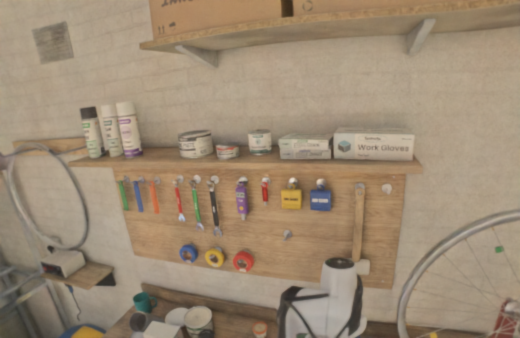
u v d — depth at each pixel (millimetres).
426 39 760
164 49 800
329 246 1054
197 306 1272
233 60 950
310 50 869
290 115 957
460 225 903
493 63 728
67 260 1433
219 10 665
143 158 962
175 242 1276
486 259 911
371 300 1101
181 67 1012
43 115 1310
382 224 966
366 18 572
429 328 1051
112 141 1018
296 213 1049
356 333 736
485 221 604
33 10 1123
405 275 1023
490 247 894
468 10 509
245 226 1133
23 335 2062
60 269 1399
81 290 1725
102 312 1734
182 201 1185
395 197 922
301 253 1099
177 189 1122
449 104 798
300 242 1084
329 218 1017
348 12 573
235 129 1032
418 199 920
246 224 1128
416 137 860
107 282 1506
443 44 751
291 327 525
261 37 761
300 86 916
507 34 698
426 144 857
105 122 997
